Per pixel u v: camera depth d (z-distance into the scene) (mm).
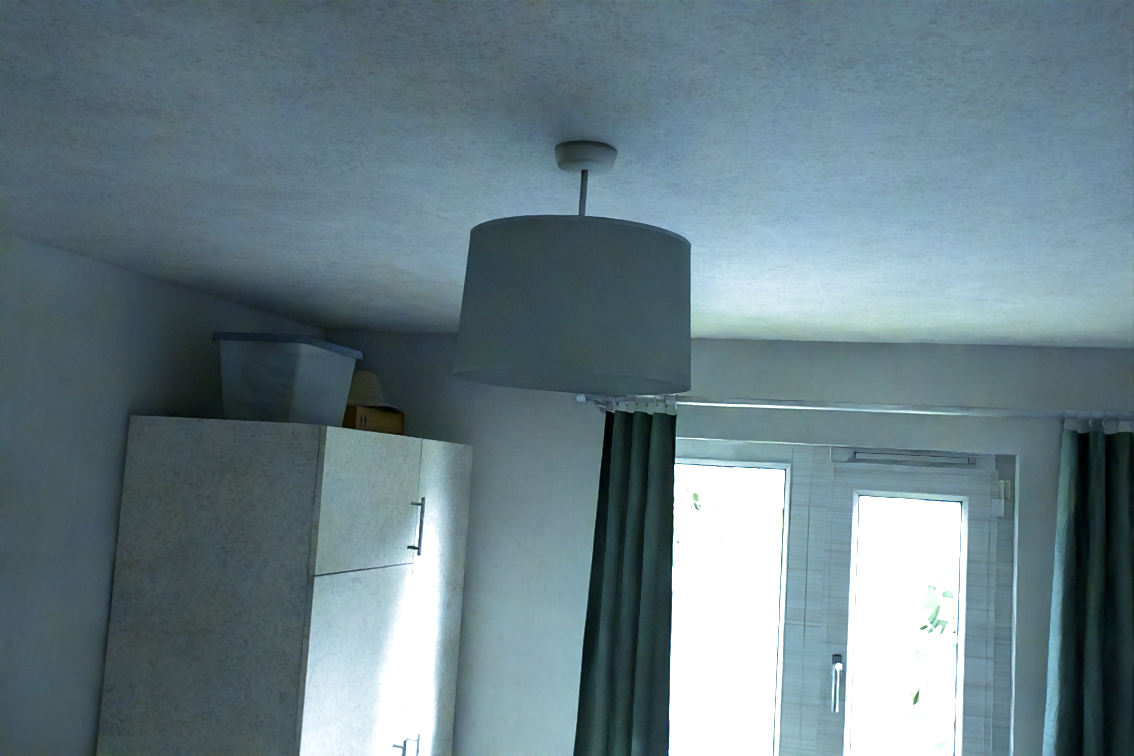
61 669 2696
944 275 2315
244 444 2771
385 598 3058
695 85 1318
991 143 1460
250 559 2731
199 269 2809
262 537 2728
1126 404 3134
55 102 1533
